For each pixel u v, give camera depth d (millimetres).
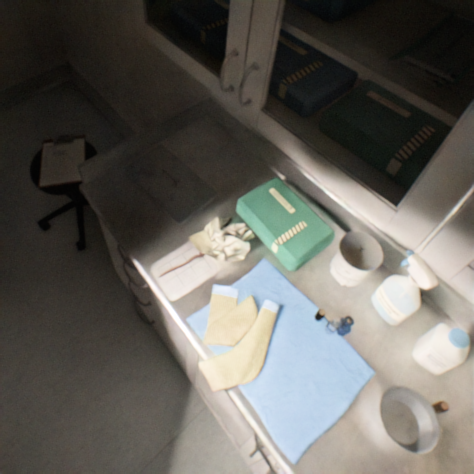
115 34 2163
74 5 2472
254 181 1454
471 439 937
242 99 844
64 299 2043
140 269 1225
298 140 810
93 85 2943
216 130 1631
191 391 1766
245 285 1189
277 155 1433
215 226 1271
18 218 2370
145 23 1111
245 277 1205
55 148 2096
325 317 1126
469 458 913
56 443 1640
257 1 720
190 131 1627
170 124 1564
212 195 1354
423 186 618
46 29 2903
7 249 2233
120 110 2705
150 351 1877
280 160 1433
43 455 1613
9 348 1885
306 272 1217
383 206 706
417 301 1016
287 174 1438
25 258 2196
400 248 1166
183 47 1018
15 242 2263
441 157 570
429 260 678
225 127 1635
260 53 780
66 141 2124
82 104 3063
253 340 1069
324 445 929
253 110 888
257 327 1085
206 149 1560
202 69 981
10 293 2064
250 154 1543
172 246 1276
